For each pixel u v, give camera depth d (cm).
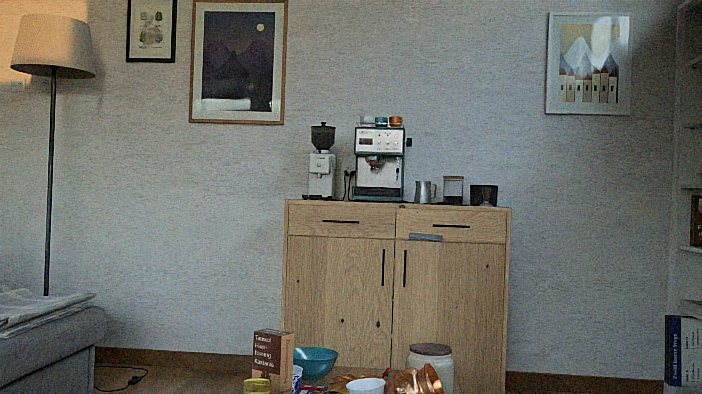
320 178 309.1
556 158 320.7
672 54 315.8
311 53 332.3
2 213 347.4
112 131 341.9
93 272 342.6
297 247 289.9
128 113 341.2
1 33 347.9
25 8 346.7
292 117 333.1
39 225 345.5
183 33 338.6
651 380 314.9
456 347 283.2
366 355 286.8
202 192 337.3
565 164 320.3
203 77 335.9
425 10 327.0
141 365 338.5
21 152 346.6
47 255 312.0
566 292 320.0
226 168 336.2
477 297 282.4
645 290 316.6
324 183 312.0
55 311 245.2
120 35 341.7
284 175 333.3
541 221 321.3
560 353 320.2
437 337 284.0
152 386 303.4
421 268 284.7
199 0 335.6
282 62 331.5
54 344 230.1
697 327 301.8
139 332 340.1
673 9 315.9
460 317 283.1
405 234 285.4
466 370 282.7
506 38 323.2
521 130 322.4
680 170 309.7
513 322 322.3
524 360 321.8
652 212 316.4
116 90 341.8
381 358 286.2
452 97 325.6
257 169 334.6
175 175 338.7
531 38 322.1
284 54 331.4
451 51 325.7
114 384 304.4
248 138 335.2
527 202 321.9
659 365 315.8
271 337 152.7
